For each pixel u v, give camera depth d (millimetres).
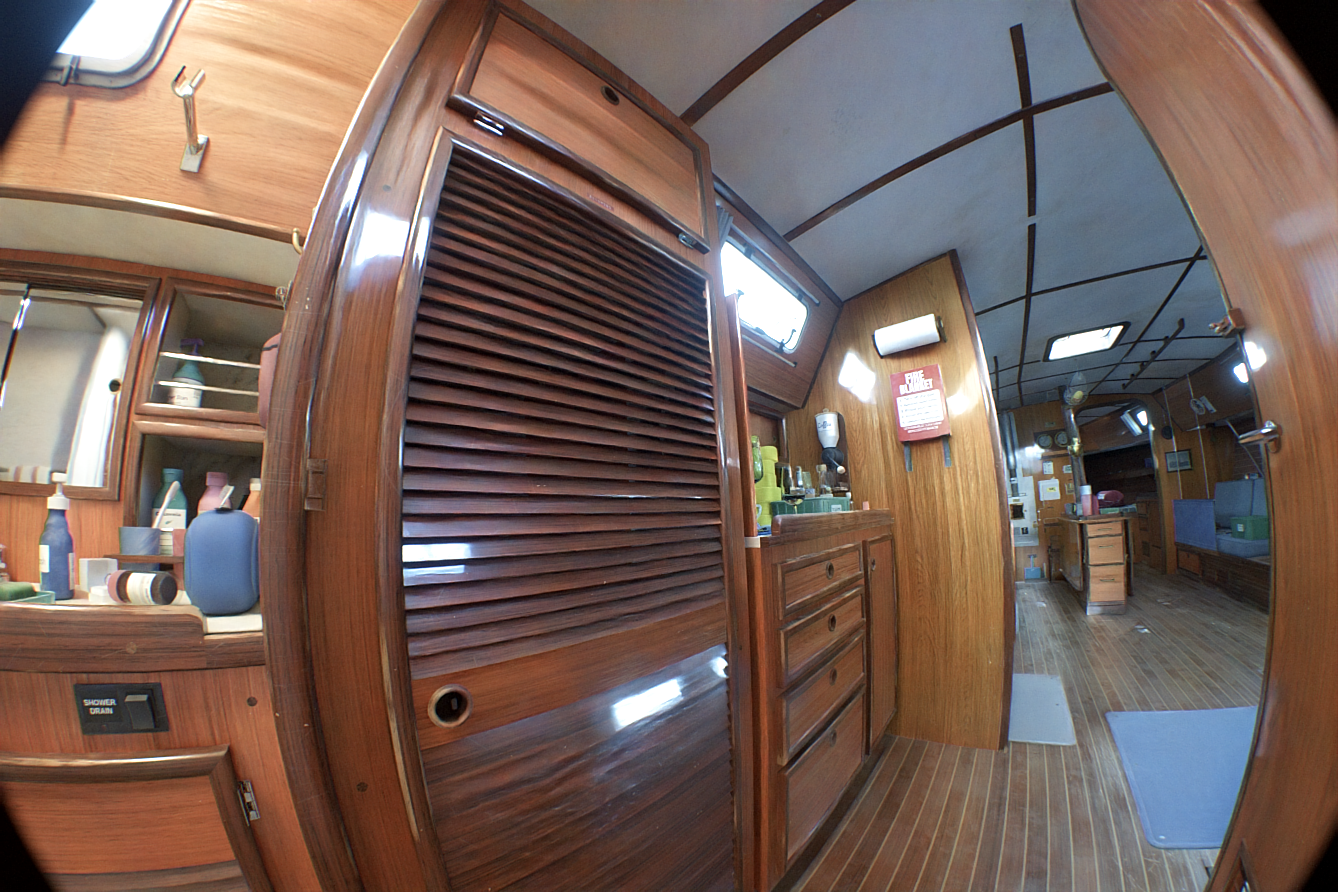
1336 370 107
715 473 677
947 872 656
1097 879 452
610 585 491
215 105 285
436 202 353
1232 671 880
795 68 659
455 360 370
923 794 976
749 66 650
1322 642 123
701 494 635
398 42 293
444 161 358
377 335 325
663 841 482
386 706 289
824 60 638
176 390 463
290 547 238
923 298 1386
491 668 361
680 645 560
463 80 370
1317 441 147
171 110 240
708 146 843
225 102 293
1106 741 908
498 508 392
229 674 243
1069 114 641
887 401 1488
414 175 350
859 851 804
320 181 455
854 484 1570
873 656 1133
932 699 1281
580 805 405
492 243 411
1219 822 370
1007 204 1033
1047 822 693
